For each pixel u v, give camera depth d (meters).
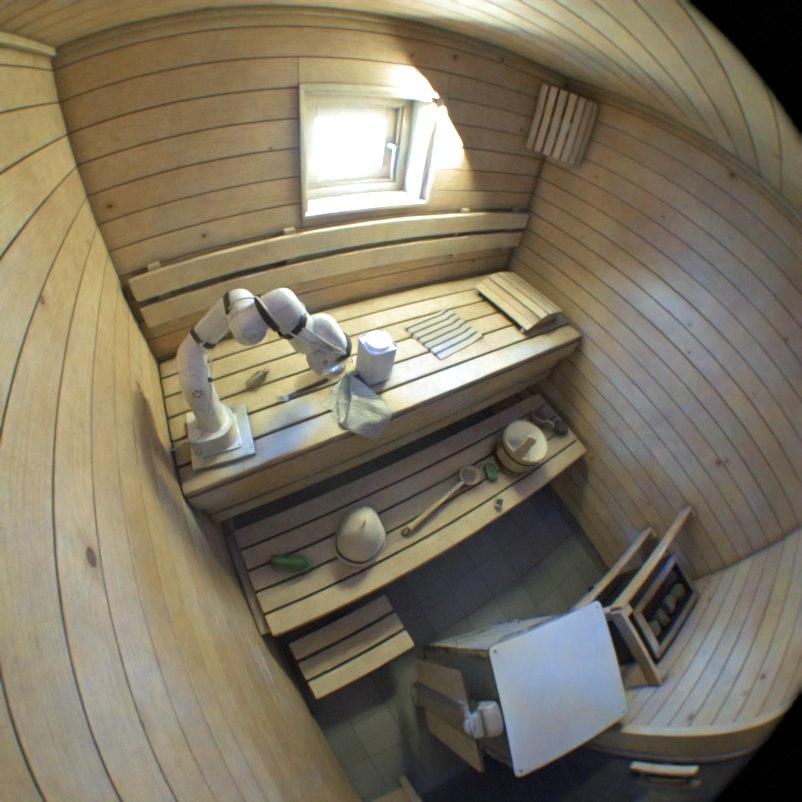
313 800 0.501
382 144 1.066
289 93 0.684
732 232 0.568
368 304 1.410
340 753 1.137
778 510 0.575
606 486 1.491
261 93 0.657
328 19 0.534
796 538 0.444
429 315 1.385
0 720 0.089
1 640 0.135
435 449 1.514
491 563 1.724
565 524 1.850
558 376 1.621
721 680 0.375
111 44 0.386
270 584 1.147
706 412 0.890
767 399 0.612
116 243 0.797
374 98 0.875
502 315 1.423
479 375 1.185
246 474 0.949
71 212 0.529
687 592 0.889
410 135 1.027
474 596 1.616
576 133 0.959
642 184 0.822
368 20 0.559
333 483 2.012
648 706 0.569
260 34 0.521
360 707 1.283
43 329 0.361
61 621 0.215
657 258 0.907
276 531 1.270
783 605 0.326
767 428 0.625
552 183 1.195
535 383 1.795
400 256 1.277
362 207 1.074
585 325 1.360
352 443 1.083
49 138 0.400
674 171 0.672
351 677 1.155
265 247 1.006
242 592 1.128
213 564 0.904
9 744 0.081
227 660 0.605
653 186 0.784
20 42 0.164
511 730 0.619
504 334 1.340
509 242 1.470
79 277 0.540
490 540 1.806
